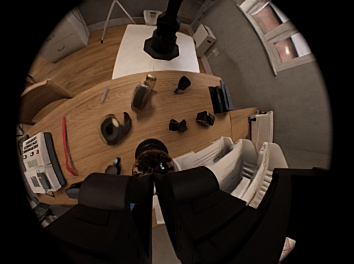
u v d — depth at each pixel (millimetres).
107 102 158
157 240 183
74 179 118
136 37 216
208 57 935
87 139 142
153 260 97
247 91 649
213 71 996
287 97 247
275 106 390
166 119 224
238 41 412
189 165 247
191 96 246
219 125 305
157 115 213
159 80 204
